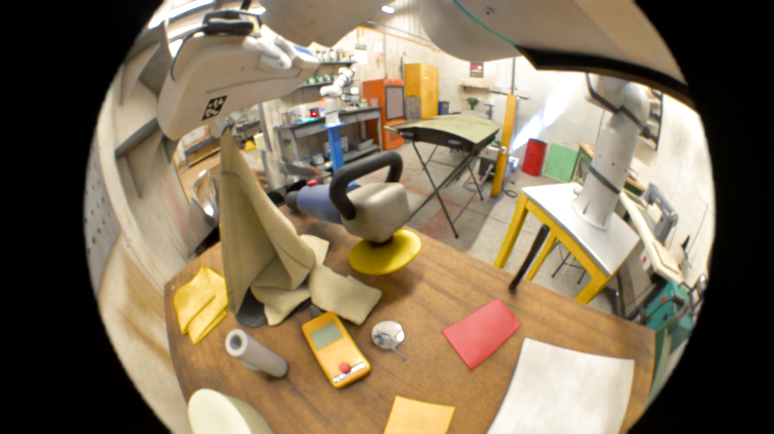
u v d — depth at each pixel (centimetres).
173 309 18.8
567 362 15.3
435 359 21.1
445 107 495.1
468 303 28.0
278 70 11.8
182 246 49.2
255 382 15.2
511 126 174.6
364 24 519.9
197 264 31.1
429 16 8.9
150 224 25.2
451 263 35.0
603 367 11.2
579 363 14.2
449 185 252.8
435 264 35.0
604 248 28.9
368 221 24.2
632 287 75.9
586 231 34.4
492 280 31.2
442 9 6.5
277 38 12.2
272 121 218.4
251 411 10.3
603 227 33.7
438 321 25.9
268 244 28.8
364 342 23.3
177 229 49.9
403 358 21.4
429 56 433.0
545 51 5.2
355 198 25.5
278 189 57.7
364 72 306.8
